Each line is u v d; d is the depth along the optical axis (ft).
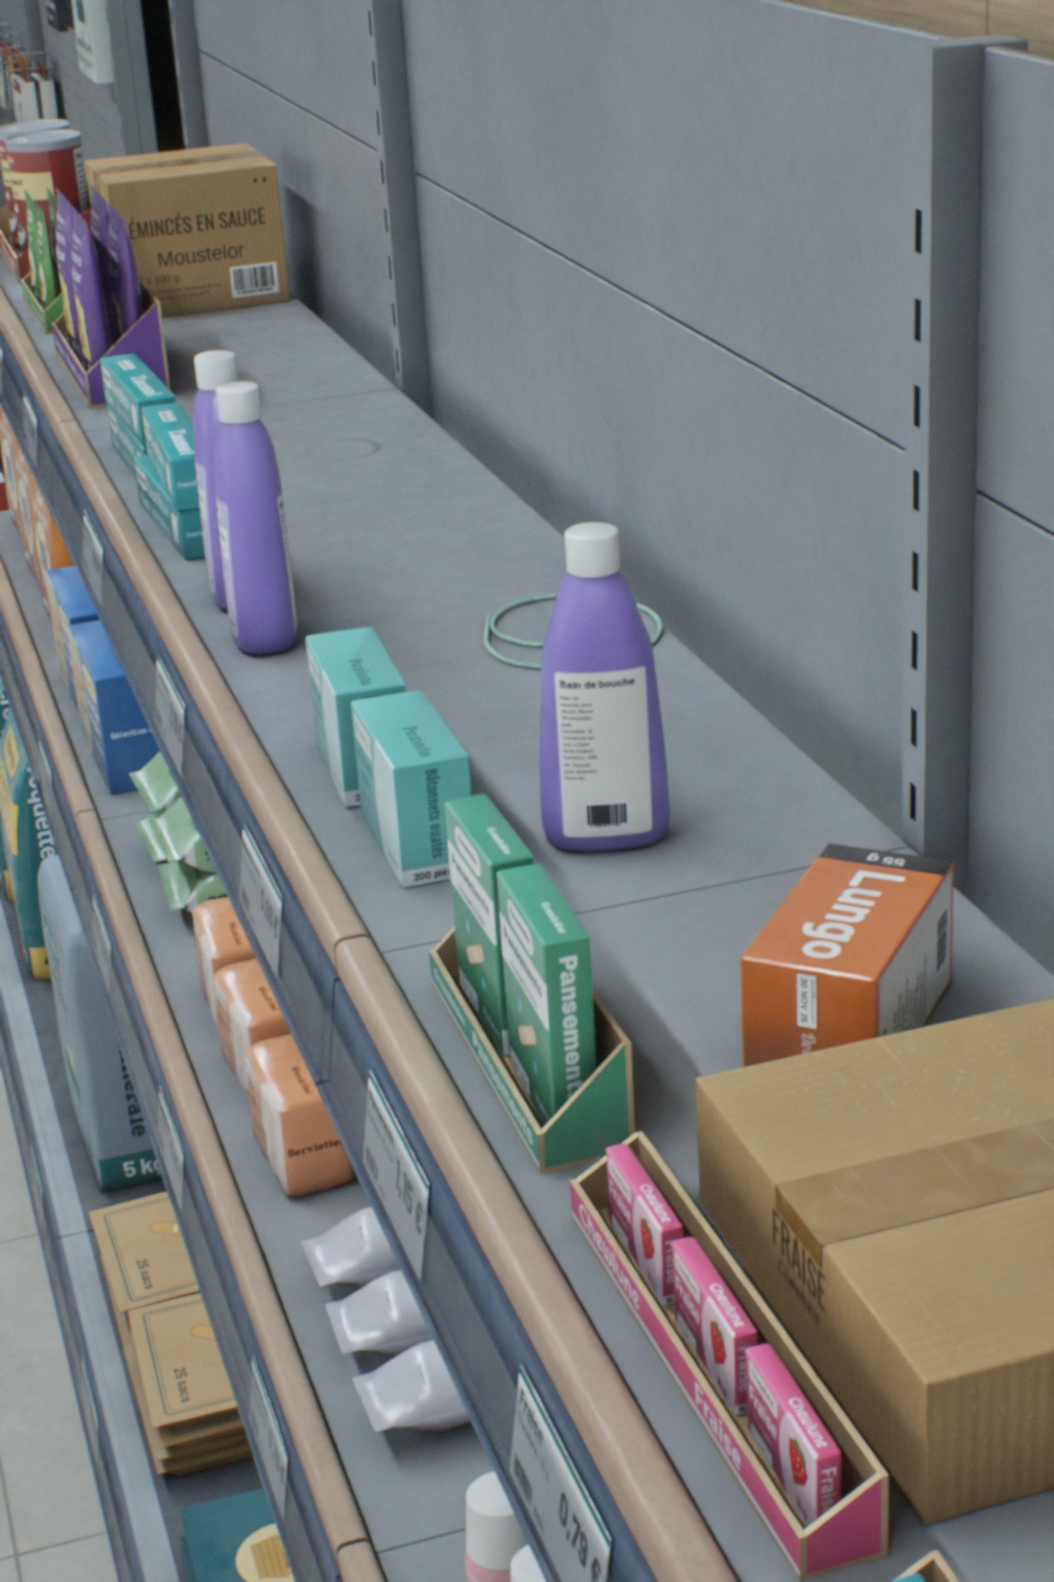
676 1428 3.225
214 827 5.633
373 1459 5.364
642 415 6.236
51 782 9.256
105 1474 8.194
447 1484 5.274
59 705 9.697
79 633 9.108
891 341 4.717
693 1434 3.212
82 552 7.611
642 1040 4.173
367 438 7.803
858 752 5.250
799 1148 3.421
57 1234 9.281
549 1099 3.834
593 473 6.728
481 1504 4.376
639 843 4.854
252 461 5.839
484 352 7.597
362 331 9.221
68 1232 9.286
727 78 5.280
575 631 4.663
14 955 11.449
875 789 5.195
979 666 4.600
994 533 4.440
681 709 5.540
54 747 9.186
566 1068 3.799
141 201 9.413
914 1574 2.739
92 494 7.313
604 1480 3.196
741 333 5.471
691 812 5.021
